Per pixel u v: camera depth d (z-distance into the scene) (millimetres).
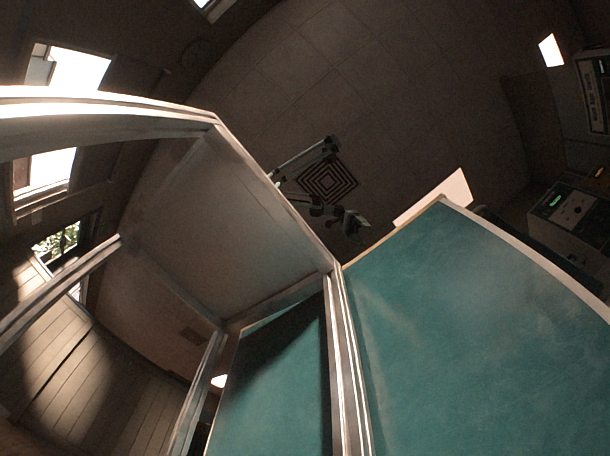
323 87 1753
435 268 316
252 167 383
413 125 1836
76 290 2657
